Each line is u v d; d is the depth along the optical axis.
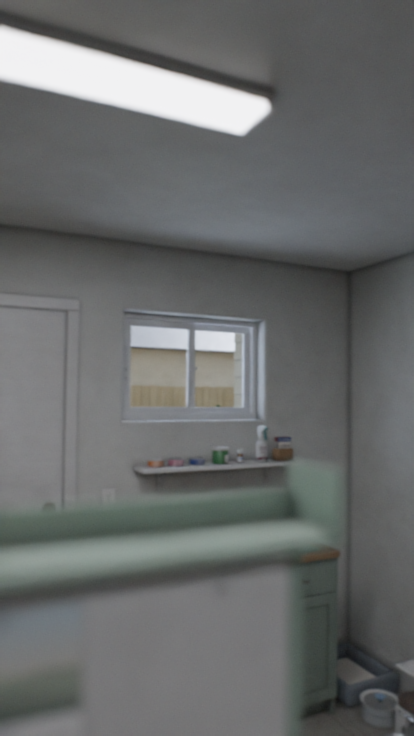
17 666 0.628
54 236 2.639
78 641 0.659
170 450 2.864
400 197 2.125
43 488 2.579
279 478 3.151
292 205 2.239
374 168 1.856
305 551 2.679
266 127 1.581
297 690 0.798
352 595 3.306
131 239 2.764
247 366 3.230
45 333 2.608
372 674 3.031
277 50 1.218
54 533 0.670
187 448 2.907
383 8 1.073
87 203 2.240
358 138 1.639
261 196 2.142
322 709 2.740
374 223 2.455
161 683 0.708
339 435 3.350
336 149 1.717
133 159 1.811
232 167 1.869
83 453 2.666
